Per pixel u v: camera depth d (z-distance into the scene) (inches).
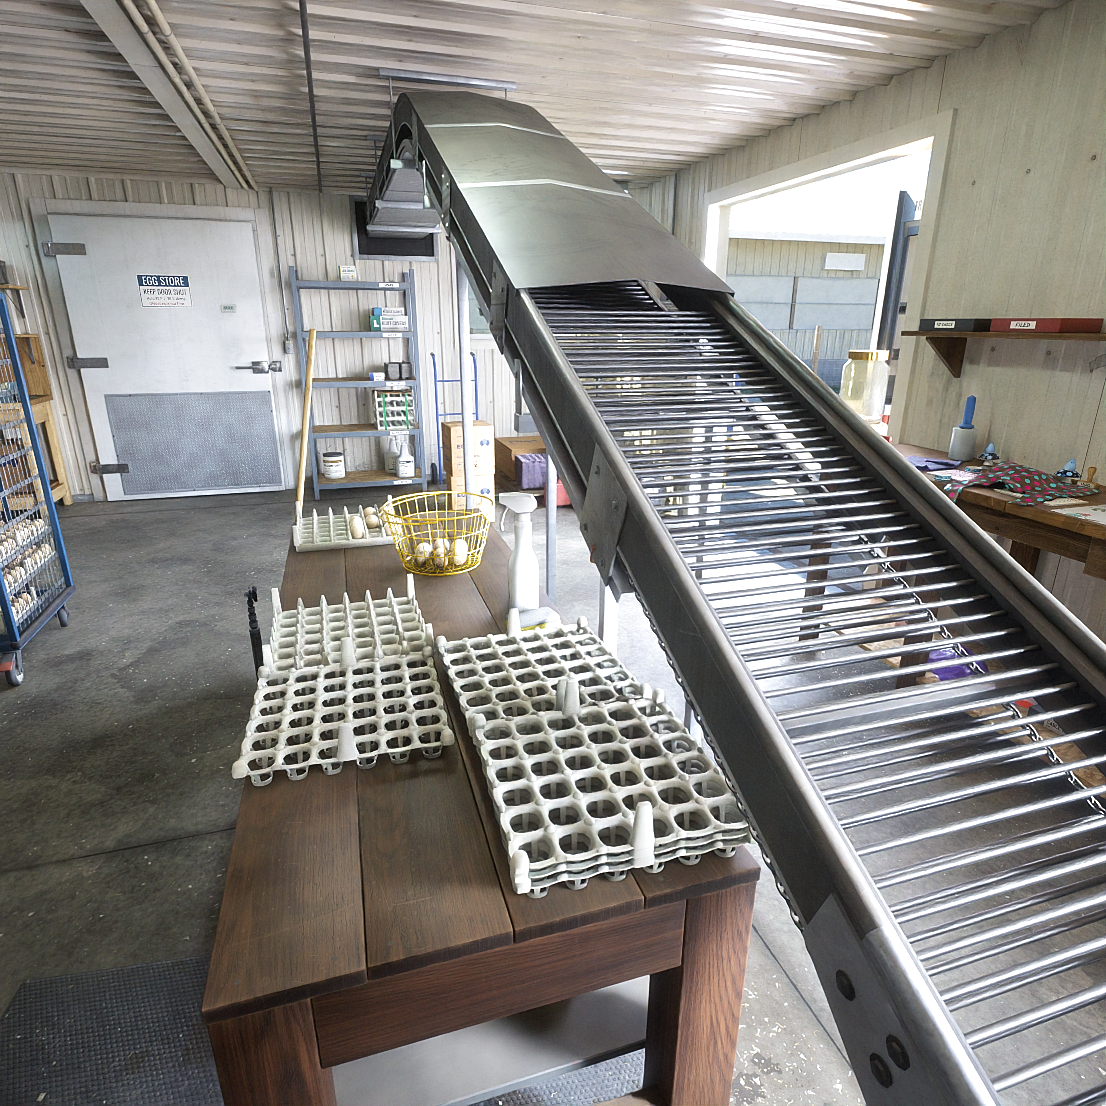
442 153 76.26
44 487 122.63
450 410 246.91
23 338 202.13
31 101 133.83
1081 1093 22.23
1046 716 28.90
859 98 123.35
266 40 101.79
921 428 116.79
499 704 44.37
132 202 199.95
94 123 147.23
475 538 78.77
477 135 82.34
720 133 151.01
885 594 33.45
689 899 33.16
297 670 49.81
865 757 26.28
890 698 28.59
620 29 97.37
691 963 34.62
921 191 266.69
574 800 34.76
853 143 125.32
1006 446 102.92
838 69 112.63
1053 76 91.50
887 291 287.07
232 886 32.54
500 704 44.44
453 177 70.00
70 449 215.51
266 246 213.27
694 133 150.97
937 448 114.93
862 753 26.30
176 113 132.48
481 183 68.78
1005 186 99.31
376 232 210.20
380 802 38.26
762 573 33.36
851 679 29.02
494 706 44.23
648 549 32.85
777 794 24.19
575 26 96.59
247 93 125.35
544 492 211.44
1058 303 93.63
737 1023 37.27
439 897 31.97
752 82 118.79
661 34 99.01
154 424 215.67
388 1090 38.32
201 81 117.86
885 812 24.58
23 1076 52.66
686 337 52.82
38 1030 56.07
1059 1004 20.52
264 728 45.16
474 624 60.78
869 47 103.59
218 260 207.38
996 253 101.60
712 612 29.72
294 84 120.68
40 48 107.62
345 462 241.00
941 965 24.56
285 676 49.41
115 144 163.59
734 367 54.05
